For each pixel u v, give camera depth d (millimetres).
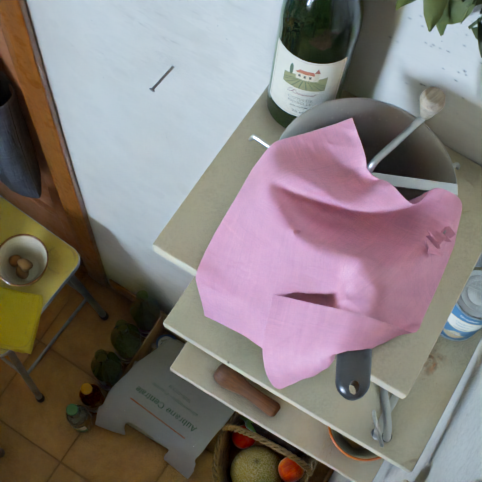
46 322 2303
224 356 1062
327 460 1288
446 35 727
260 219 743
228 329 1077
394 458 1020
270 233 739
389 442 1028
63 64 1256
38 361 2054
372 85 860
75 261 1853
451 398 1151
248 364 1060
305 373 742
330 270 726
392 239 745
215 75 1028
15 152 1665
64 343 2282
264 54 926
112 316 2322
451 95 797
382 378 767
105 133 1401
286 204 735
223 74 1015
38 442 2166
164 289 2056
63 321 2308
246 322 825
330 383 1056
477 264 1053
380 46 796
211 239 813
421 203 748
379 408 1046
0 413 2190
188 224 818
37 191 1831
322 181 731
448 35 726
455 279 811
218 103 1086
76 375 2248
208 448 2190
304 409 1043
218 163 847
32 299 1802
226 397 1321
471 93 776
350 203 721
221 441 2054
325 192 723
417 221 747
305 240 717
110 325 2312
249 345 1070
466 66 747
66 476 2135
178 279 1907
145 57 1089
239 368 1057
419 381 1063
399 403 1050
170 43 1021
